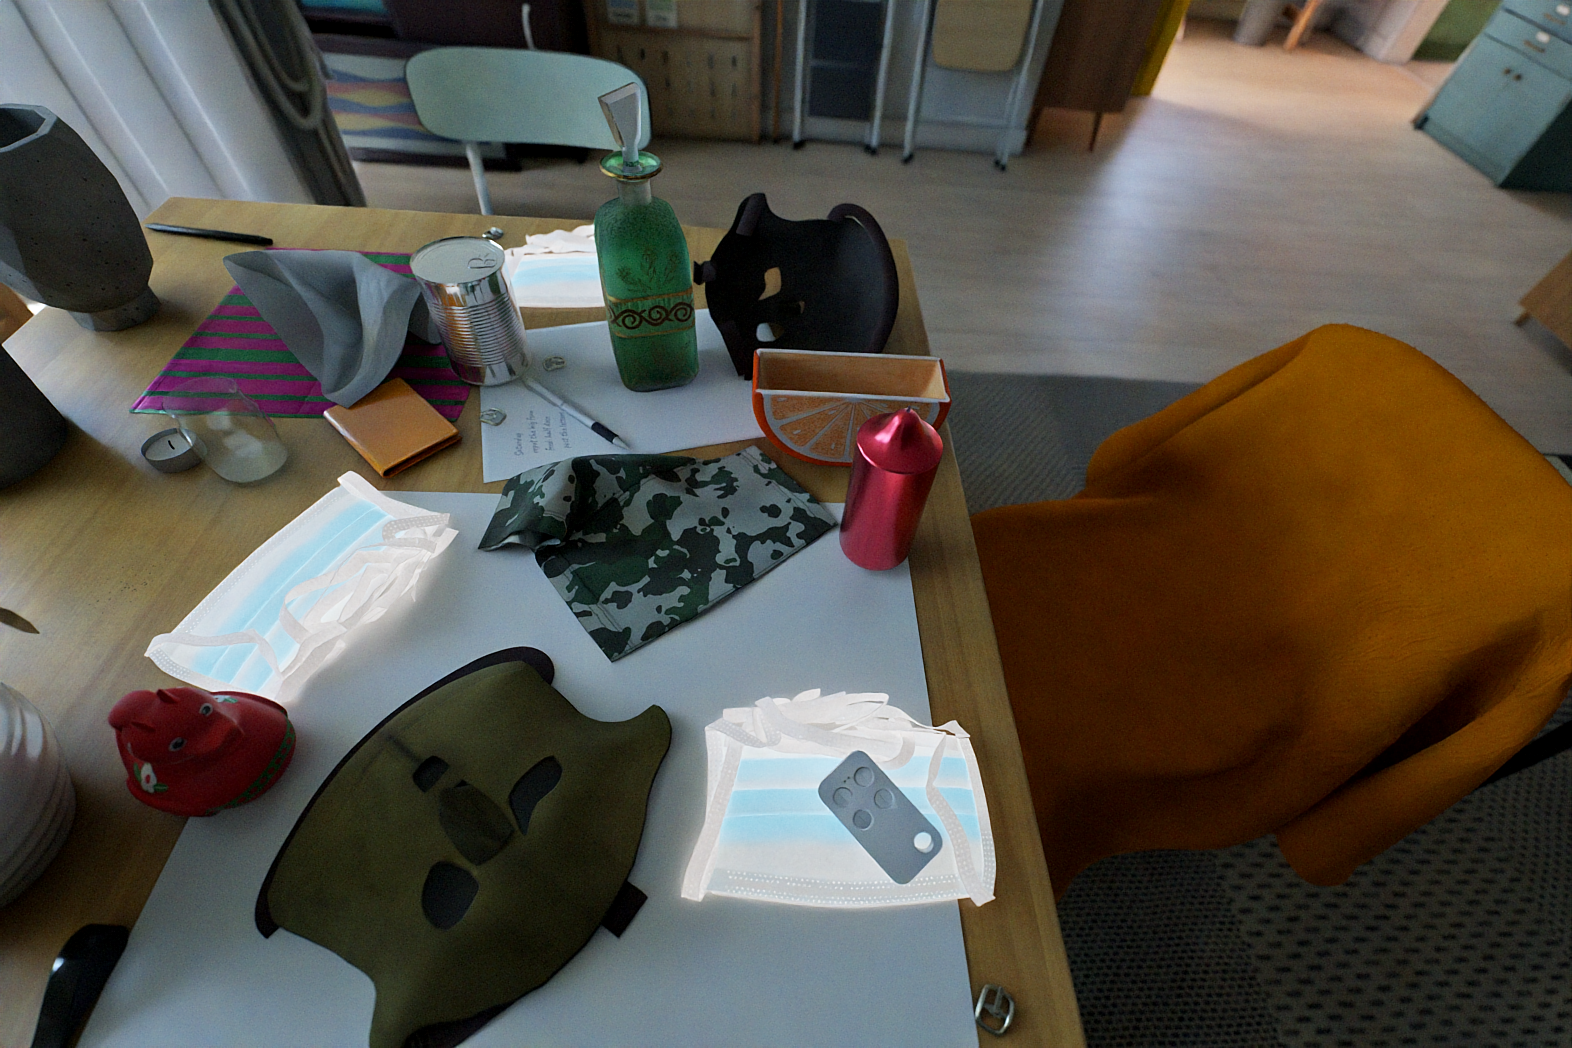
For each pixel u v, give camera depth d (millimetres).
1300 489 803
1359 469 741
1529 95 2985
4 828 323
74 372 608
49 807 353
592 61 1052
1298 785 718
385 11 2183
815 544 558
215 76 1384
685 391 660
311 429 590
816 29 2450
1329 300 2356
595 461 544
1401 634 642
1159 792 828
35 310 1759
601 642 484
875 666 494
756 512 568
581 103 1099
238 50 1393
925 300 2133
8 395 508
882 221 2425
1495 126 3126
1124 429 1081
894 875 391
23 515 511
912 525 500
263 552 503
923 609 529
